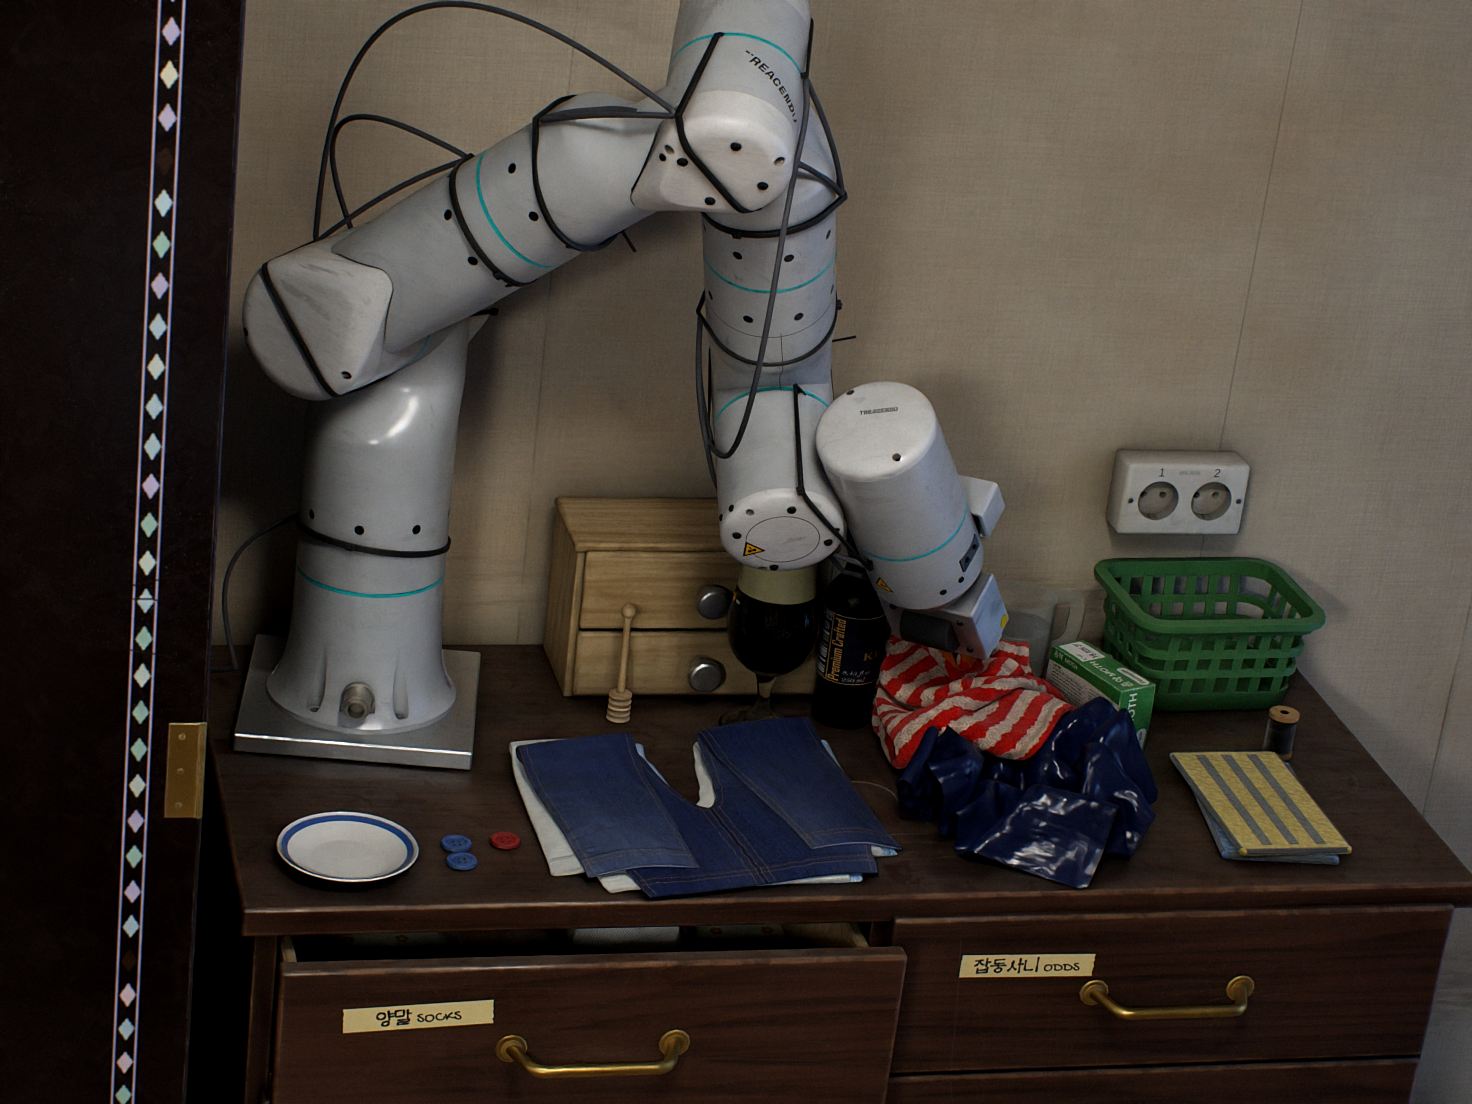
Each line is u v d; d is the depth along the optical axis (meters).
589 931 2.769
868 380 2.993
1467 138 3.029
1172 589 3.104
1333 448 3.134
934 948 2.681
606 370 2.930
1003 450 3.054
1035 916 2.693
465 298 2.549
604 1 2.789
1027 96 2.913
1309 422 3.116
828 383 2.757
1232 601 3.125
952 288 2.974
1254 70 2.952
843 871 2.666
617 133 2.432
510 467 2.948
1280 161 2.995
